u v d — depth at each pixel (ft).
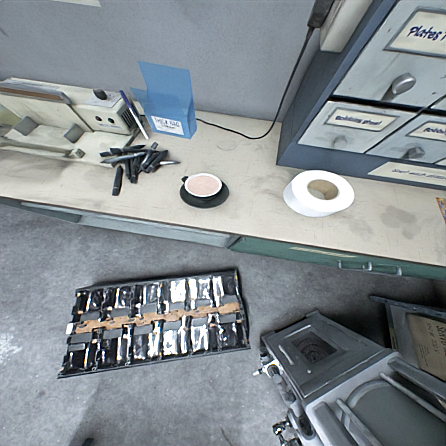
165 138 1.636
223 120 1.805
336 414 1.678
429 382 1.557
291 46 1.234
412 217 1.387
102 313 2.887
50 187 1.325
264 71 1.419
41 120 1.483
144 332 2.763
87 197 1.304
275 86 1.522
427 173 1.341
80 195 1.308
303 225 1.299
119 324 2.823
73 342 2.654
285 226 1.287
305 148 1.285
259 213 1.325
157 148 1.572
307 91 1.163
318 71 1.041
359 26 0.674
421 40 0.623
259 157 1.593
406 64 0.699
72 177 1.378
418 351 2.859
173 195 1.355
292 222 1.306
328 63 0.907
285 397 2.130
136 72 1.595
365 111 0.915
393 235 1.304
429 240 1.302
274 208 1.353
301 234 1.265
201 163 1.520
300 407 2.000
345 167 1.428
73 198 1.294
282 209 1.353
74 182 1.358
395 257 1.225
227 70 1.455
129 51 1.431
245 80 1.512
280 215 1.327
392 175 1.432
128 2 1.143
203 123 1.765
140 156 1.445
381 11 0.586
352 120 0.975
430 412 1.457
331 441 1.404
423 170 1.315
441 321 2.749
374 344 2.129
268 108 1.743
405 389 1.603
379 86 0.791
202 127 1.736
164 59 1.449
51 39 1.435
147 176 1.424
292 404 2.001
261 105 1.722
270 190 1.430
